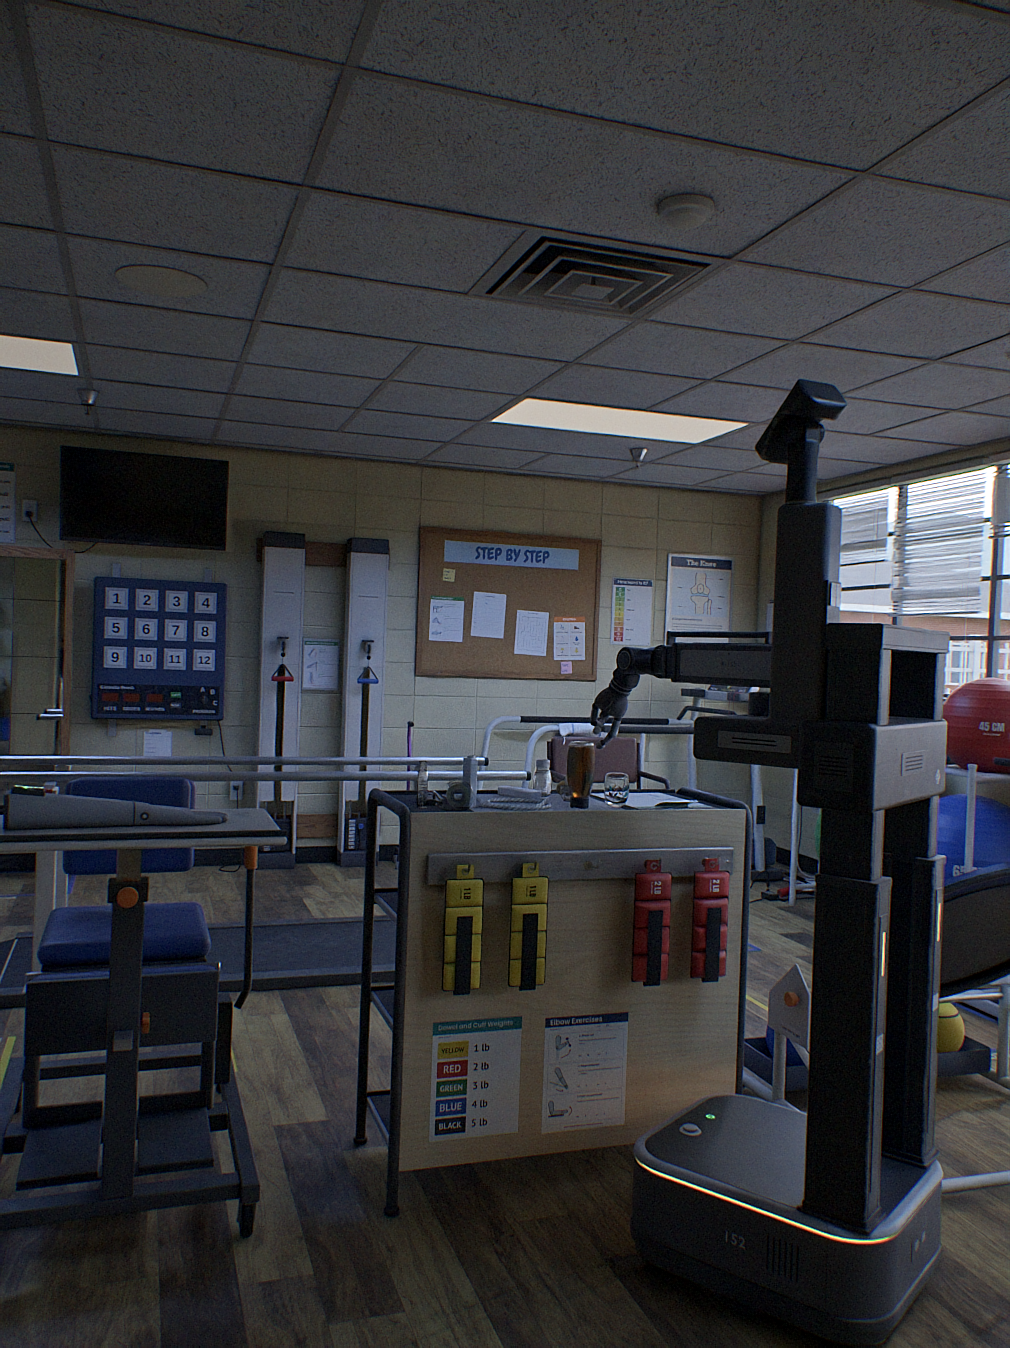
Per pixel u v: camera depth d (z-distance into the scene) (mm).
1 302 3865
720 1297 2236
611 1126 2725
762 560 7554
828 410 2133
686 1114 2561
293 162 2657
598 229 2996
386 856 6814
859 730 2055
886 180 2631
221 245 3224
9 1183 2654
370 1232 2479
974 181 2633
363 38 2105
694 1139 2430
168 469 6145
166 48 2178
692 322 3775
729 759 2233
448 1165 2810
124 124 2500
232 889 5874
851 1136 2083
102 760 4651
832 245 3053
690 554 7408
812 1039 2129
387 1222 2524
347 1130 2992
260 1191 2647
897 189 2690
